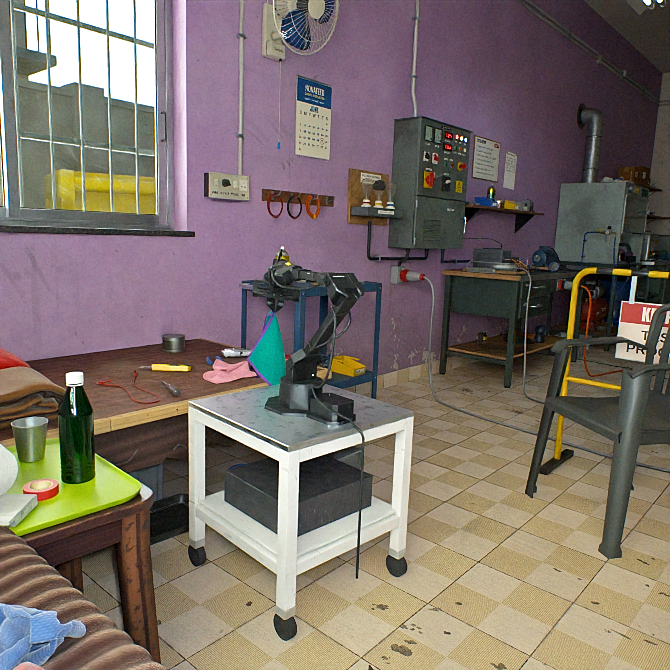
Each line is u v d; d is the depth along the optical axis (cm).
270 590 172.0
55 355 231.5
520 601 171.1
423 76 389.2
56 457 131.3
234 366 214.3
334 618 160.5
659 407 225.7
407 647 150.3
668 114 800.0
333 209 341.1
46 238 222.8
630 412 191.6
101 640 67.7
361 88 344.9
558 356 230.3
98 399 177.1
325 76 321.5
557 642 154.2
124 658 65.3
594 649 152.1
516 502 235.5
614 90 666.8
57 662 63.9
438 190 384.4
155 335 264.1
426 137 365.6
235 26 273.3
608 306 614.3
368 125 354.2
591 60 603.4
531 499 238.8
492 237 494.0
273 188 304.5
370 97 352.0
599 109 639.7
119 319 249.9
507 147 491.9
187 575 177.9
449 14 401.8
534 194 544.6
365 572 182.9
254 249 300.6
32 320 223.1
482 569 187.0
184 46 256.4
